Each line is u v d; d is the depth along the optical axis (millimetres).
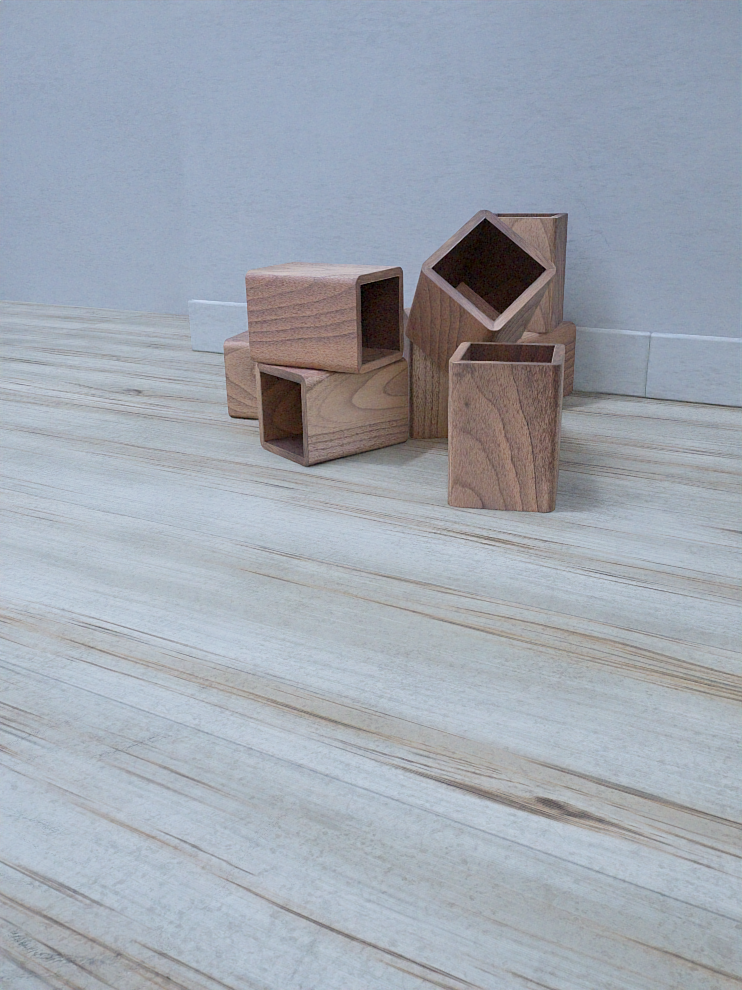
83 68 1555
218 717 446
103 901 337
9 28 1610
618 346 997
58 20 1551
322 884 342
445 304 738
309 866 351
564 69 945
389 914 328
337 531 664
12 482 781
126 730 437
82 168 1622
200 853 359
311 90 1094
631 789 390
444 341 785
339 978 303
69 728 440
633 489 733
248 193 1181
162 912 331
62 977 306
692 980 299
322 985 301
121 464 821
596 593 563
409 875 346
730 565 596
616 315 994
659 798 384
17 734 436
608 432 883
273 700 459
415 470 789
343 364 773
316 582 585
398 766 407
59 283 1734
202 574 600
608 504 703
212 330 1269
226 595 570
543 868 348
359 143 1083
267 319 798
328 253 1148
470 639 513
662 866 347
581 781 395
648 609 542
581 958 309
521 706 450
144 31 1472
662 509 691
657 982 299
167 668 490
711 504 699
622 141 938
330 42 1064
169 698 463
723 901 331
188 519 692
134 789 396
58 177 1656
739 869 345
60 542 655
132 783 400
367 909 331
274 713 448
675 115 907
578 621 530
